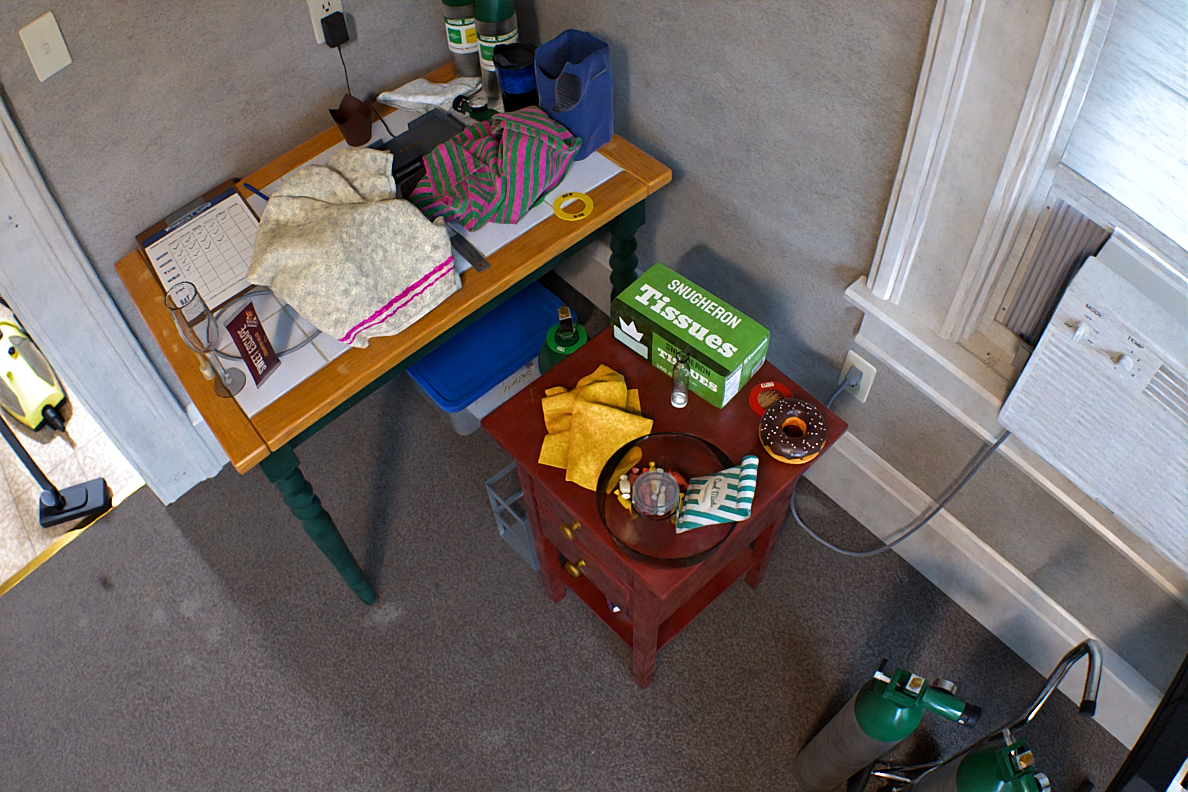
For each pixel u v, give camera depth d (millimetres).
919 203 1275
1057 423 1173
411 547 1942
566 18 1720
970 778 1037
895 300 1443
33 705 1645
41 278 1393
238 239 1497
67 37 1177
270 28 1483
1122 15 854
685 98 1595
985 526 1613
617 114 1795
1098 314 1006
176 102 1430
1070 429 1163
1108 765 1523
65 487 2030
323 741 1654
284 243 1291
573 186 1548
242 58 1480
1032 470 1390
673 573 1184
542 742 1663
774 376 1380
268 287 1428
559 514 1376
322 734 1664
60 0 1125
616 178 1557
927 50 1081
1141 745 883
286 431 1253
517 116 1491
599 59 1449
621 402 1331
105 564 1896
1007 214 1154
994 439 1432
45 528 1951
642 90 1680
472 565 1914
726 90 1495
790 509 1977
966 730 1623
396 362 1348
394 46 1727
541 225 1490
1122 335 989
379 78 1754
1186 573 1080
